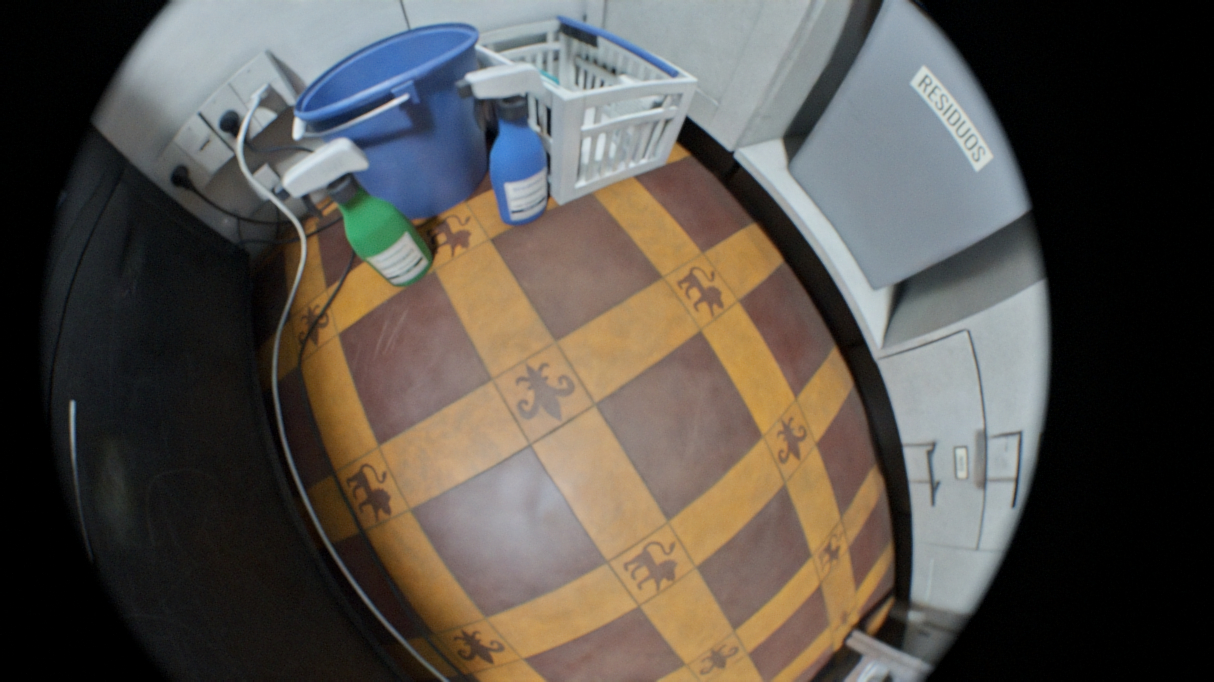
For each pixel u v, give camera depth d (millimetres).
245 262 386
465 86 202
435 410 369
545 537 325
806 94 248
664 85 285
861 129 166
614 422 363
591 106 283
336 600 239
